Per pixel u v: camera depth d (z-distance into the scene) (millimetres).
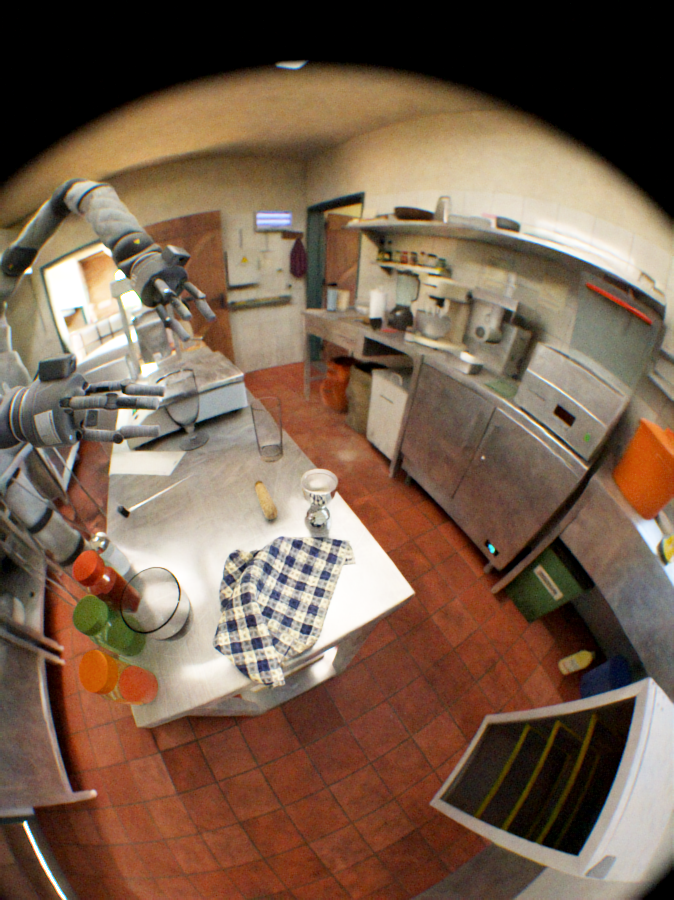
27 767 381
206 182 815
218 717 972
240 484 495
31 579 1049
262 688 862
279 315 2499
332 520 449
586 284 345
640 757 160
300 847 650
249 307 2267
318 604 363
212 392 568
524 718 685
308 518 421
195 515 451
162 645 321
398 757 891
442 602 1303
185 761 839
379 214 1019
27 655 740
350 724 981
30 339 1112
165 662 309
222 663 315
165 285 220
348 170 777
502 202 397
